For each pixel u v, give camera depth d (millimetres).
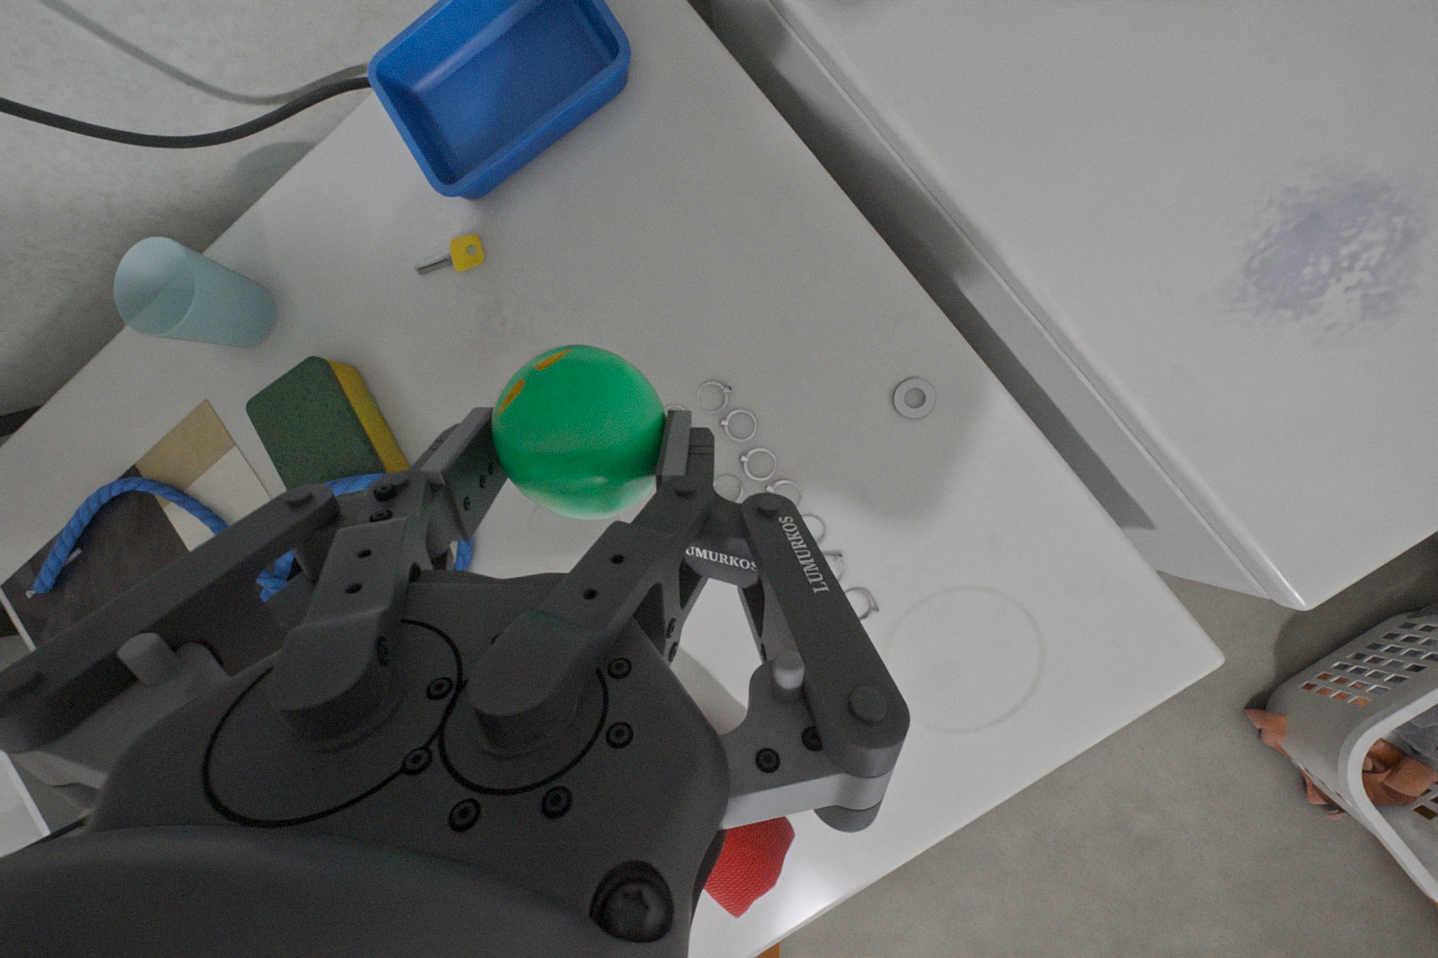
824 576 98
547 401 133
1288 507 295
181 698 86
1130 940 1134
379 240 377
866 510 328
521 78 360
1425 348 286
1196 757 1117
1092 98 310
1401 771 1011
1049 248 314
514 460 137
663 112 348
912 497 325
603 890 62
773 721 83
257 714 77
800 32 348
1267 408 297
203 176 435
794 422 335
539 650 76
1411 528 287
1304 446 294
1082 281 311
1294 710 1023
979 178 319
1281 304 296
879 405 327
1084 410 351
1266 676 1098
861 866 328
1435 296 286
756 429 338
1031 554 315
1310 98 294
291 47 400
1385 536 289
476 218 367
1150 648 305
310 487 121
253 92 409
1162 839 1126
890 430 326
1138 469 342
